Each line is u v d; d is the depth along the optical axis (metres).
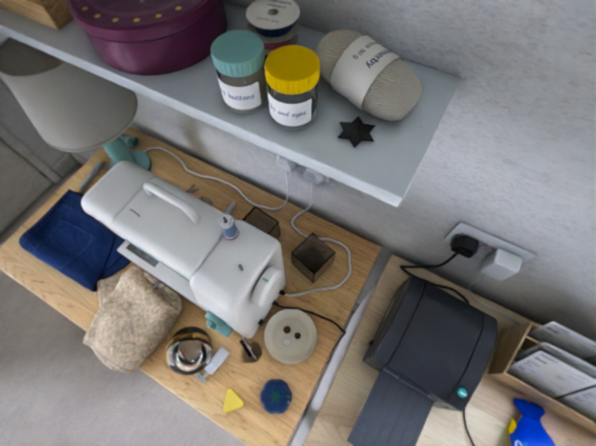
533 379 0.670
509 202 0.543
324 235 0.880
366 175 0.351
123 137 1.018
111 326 0.755
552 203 0.501
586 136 0.397
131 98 0.781
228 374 0.733
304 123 0.373
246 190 0.951
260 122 0.389
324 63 0.372
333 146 0.370
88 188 0.969
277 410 0.670
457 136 0.491
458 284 0.852
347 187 0.751
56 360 1.461
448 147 0.516
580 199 0.471
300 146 0.371
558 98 0.379
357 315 1.159
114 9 0.388
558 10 0.317
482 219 0.609
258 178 0.945
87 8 0.391
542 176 0.472
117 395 1.391
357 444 0.634
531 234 0.576
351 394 0.717
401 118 0.372
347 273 0.831
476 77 0.408
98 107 0.699
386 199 0.353
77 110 0.676
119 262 0.856
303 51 0.338
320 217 0.945
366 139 0.366
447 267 0.811
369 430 0.640
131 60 0.410
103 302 0.802
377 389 0.664
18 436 1.332
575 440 0.668
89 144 0.736
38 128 0.716
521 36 0.349
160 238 0.570
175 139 1.019
